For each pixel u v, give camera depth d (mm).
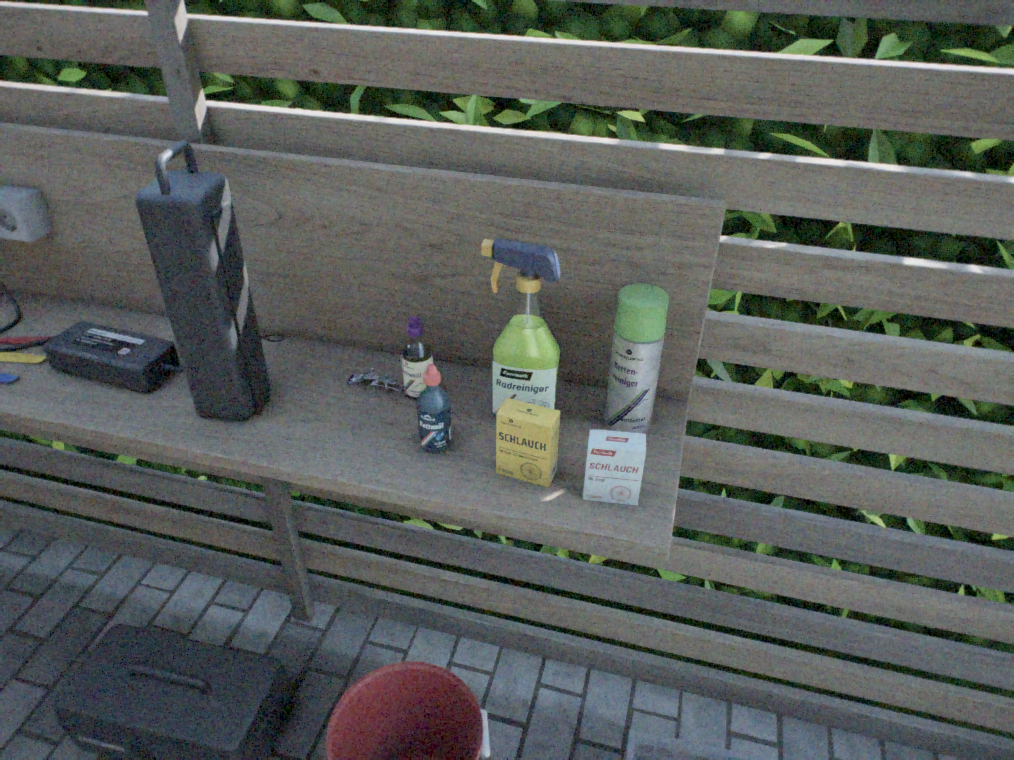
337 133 1068
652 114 1264
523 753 1631
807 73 868
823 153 1159
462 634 1665
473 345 1153
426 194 1031
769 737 1662
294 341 1232
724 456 1204
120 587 1980
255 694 1557
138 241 1215
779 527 1255
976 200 896
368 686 1483
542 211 999
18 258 1309
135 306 1299
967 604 1243
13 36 1120
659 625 1481
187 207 876
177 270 929
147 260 1233
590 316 1069
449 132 1023
